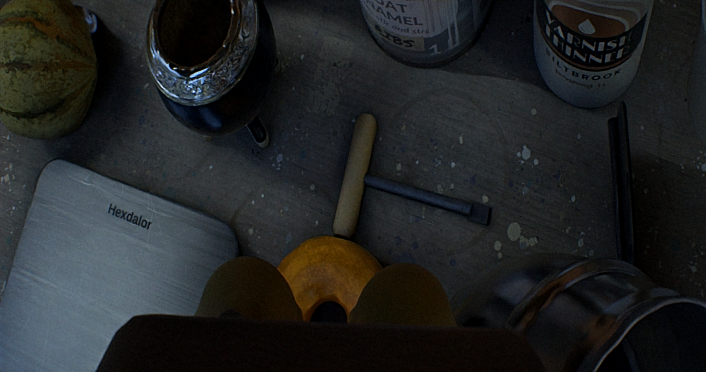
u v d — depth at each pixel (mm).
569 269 449
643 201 642
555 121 668
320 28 721
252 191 695
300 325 62
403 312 153
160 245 677
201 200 700
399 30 655
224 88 595
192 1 653
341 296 631
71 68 680
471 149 674
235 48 592
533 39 688
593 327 407
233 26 589
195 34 672
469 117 681
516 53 688
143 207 688
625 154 570
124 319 667
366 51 709
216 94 595
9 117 681
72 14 694
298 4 730
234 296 152
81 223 693
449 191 669
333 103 702
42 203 704
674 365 505
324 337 60
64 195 702
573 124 665
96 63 704
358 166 668
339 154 691
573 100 657
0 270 716
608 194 647
